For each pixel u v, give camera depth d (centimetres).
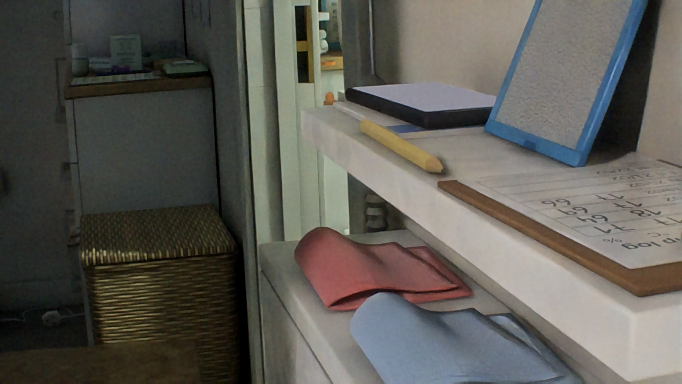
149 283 198.0
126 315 198.4
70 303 352.8
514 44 67.6
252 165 187.9
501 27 69.5
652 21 49.8
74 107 229.6
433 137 59.3
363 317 64.9
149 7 289.1
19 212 344.0
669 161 49.6
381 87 72.0
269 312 89.4
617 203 40.1
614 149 53.6
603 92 48.0
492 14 70.8
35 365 177.4
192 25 272.9
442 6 80.8
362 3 100.8
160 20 290.5
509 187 43.7
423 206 47.5
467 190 44.1
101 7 286.0
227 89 212.8
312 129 70.0
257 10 182.4
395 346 60.2
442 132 59.5
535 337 63.5
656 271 31.5
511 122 56.7
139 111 233.1
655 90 50.3
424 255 83.0
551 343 65.1
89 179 233.6
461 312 68.1
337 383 64.4
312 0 185.0
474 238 41.2
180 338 201.8
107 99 230.9
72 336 322.2
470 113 60.0
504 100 58.5
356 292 73.1
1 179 334.9
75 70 254.7
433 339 59.8
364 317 64.8
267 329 91.5
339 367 63.6
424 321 62.4
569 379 58.2
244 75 185.0
